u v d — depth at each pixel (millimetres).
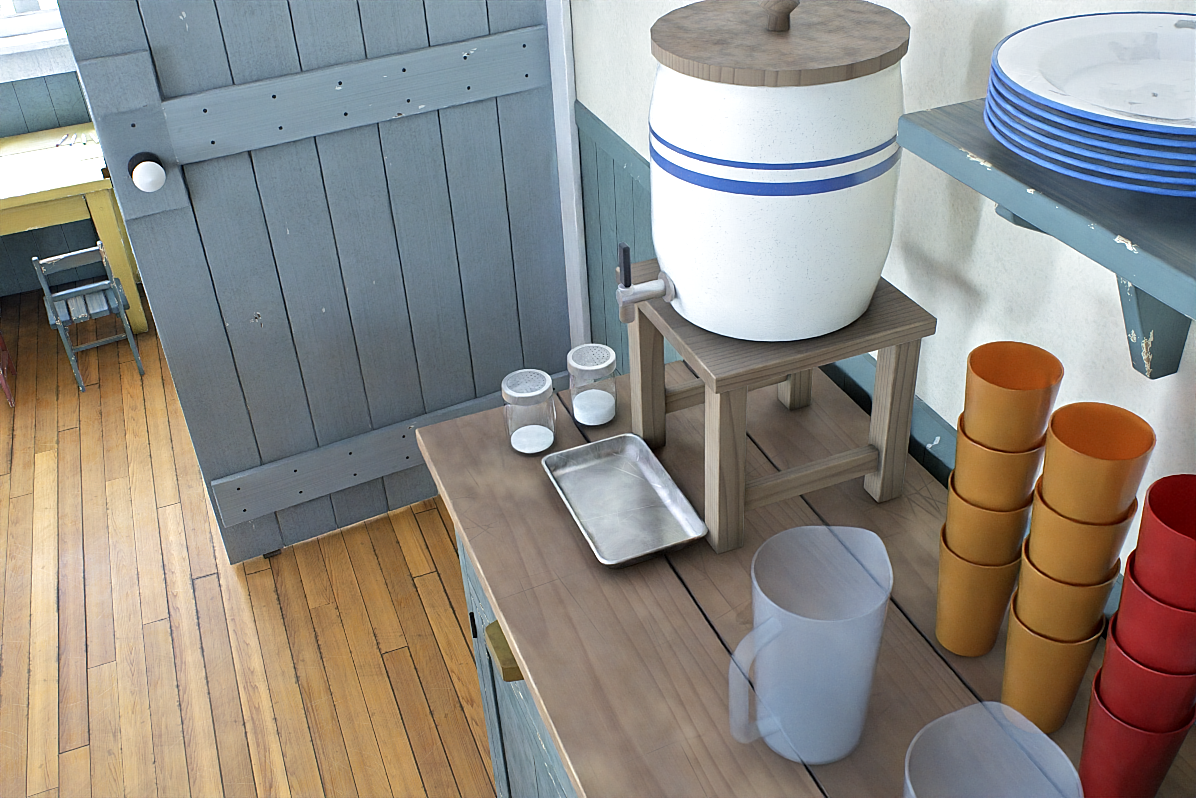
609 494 1318
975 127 821
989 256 1172
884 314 1164
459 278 2481
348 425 2537
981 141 799
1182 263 643
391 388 2541
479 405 2651
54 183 3154
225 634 2419
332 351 2428
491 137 2350
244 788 2093
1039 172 752
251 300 2289
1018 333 1159
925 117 841
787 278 1069
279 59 2083
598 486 1331
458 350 2571
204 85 2046
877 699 1055
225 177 2144
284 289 2309
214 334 2288
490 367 2634
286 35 2067
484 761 2116
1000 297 1172
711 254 1079
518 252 2516
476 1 2195
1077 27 818
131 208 2076
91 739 2204
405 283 2427
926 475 1319
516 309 2587
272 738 2185
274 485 2506
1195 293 628
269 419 2440
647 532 1261
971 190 1173
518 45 2259
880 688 1066
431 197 2356
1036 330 1132
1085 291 1053
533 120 2374
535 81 2313
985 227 1167
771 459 1360
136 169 1994
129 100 1984
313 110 2138
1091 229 690
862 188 1040
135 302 3431
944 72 1166
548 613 1168
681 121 1037
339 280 2354
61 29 3428
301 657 2354
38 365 3364
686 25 1079
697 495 1311
